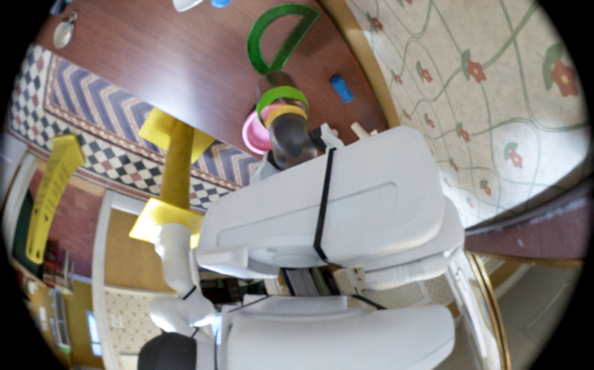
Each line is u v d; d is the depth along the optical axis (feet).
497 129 0.327
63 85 1.167
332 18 0.843
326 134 0.503
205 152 4.357
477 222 0.814
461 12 0.177
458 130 0.583
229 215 0.502
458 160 0.739
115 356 1.239
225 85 0.933
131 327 2.192
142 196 4.517
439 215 0.226
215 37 0.695
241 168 5.266
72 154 2.080
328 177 0.366
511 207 0.386
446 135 0.725
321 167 0.407
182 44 0.647
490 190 0.527
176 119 3.316
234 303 14.306
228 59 0.820
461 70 0.340
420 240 0.231
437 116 0.698
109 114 2.400
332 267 10.870
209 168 4.809
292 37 0.827
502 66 0.178
